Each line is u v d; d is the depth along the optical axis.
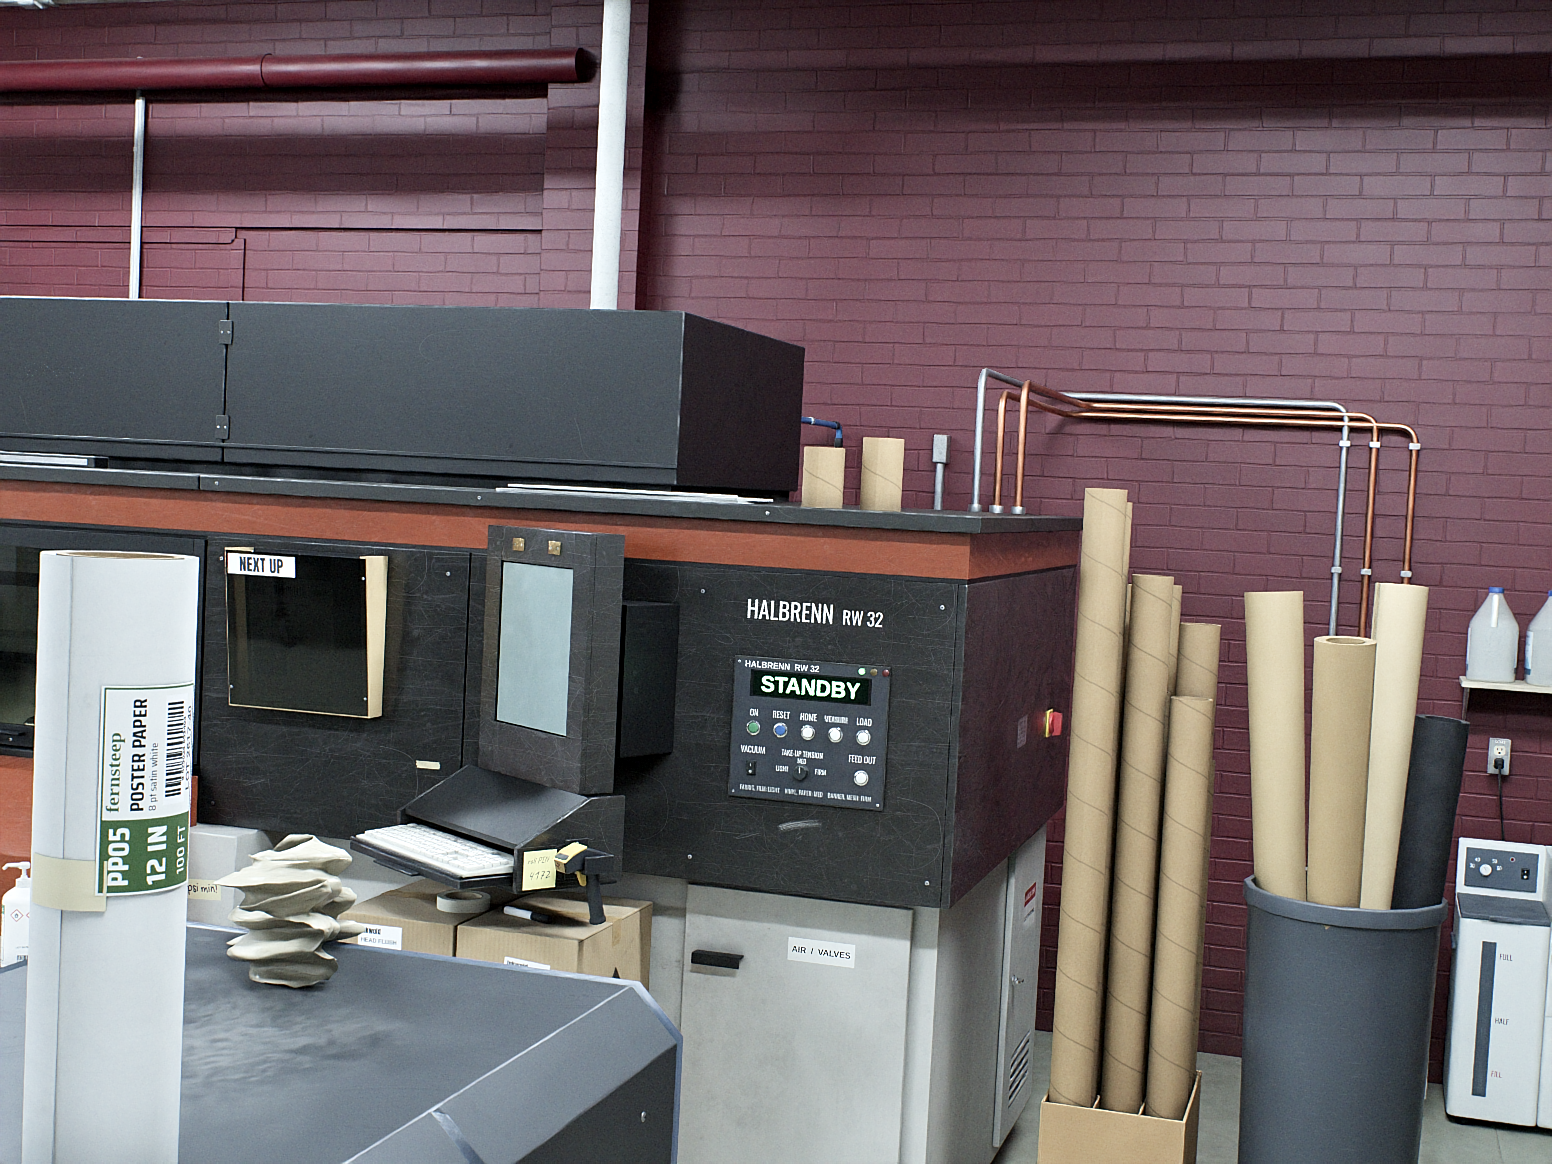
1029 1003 5.228
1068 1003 4.031
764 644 4.060
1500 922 5.631
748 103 6.690
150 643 0.917
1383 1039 3.761
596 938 3.954
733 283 6.729
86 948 0.915
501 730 4.173
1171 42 6.250
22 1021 1.196
